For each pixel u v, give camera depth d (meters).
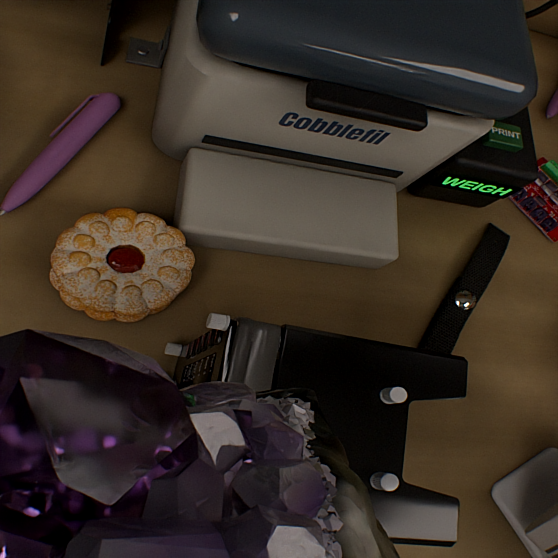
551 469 0.364
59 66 0.356
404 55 0.260
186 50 0.272
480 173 0.367
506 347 0.391
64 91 0.351
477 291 0.388
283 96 0.284
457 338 0.375
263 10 0.239
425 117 0.281
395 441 0.235
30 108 0.340
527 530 0.322
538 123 0.483
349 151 0.337
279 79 0.279
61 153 0.321
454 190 0.394
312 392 0.062
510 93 0.280
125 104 0.361
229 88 0.279
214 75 0.271
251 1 0.237
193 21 0.277
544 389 0.390
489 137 0.361
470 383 0.372
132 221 0.305
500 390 0.378
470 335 0.385
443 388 0.251
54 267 0.286
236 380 0.221
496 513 0.346
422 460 0.343
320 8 0.247
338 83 0.275
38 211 0.320
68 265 0.286
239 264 0.349
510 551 0.341
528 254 0.427
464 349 0.380
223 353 0.222
